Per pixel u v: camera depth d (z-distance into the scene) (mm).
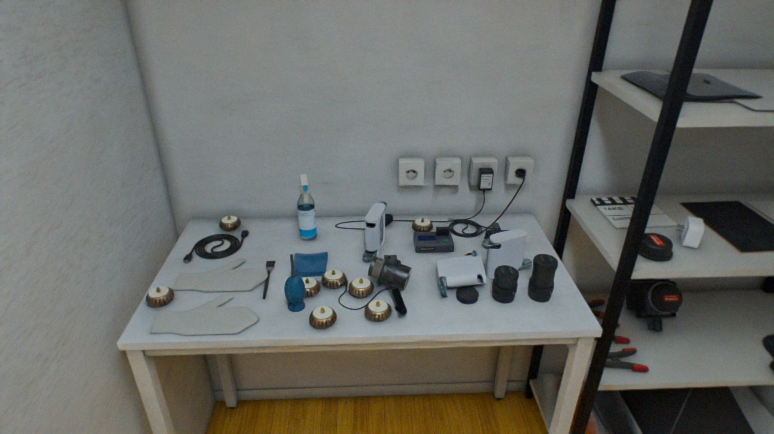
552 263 1316
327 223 1720
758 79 1423
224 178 1674
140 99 1486
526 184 1737
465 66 1531
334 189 1712
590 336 1279
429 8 1446
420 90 1561
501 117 1616
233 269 1484
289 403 2161
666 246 1383
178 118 1568
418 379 2172
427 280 1443
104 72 1282
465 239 1636
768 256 1419
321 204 1738
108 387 1275
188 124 1579
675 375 1595
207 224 1710
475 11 1456
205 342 1229
